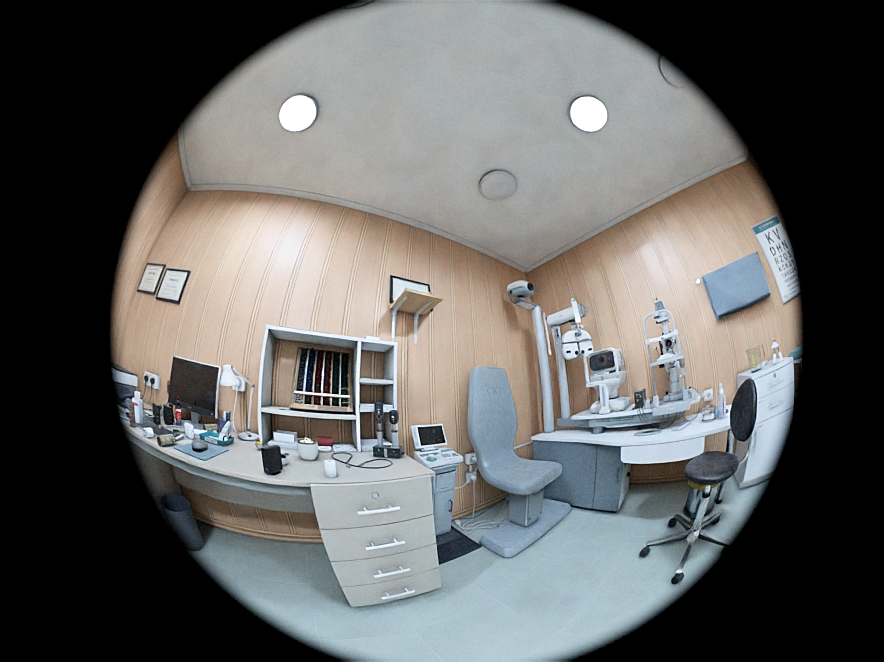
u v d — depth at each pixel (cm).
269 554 36.2
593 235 187.9
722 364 70.1
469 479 133.3
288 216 115.1
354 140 92.6
